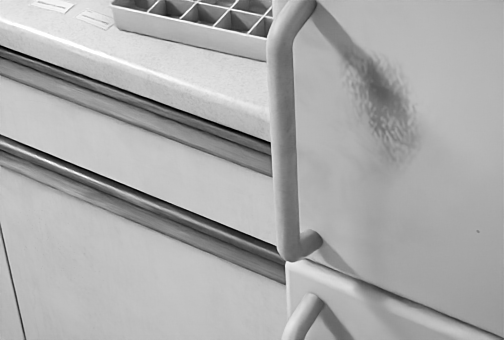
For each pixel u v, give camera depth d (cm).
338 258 121.8
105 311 167.8
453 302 116.0
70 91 146.6
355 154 113.0
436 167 108.3
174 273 154.2
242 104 129.1
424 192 110.7
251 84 131.2
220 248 146.3
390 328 123.0
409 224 113.9
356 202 116.3
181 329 159.8
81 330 173.9
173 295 156.8
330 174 116.2
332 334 128.6
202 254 148.9
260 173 135.3
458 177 107.5
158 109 138.3
